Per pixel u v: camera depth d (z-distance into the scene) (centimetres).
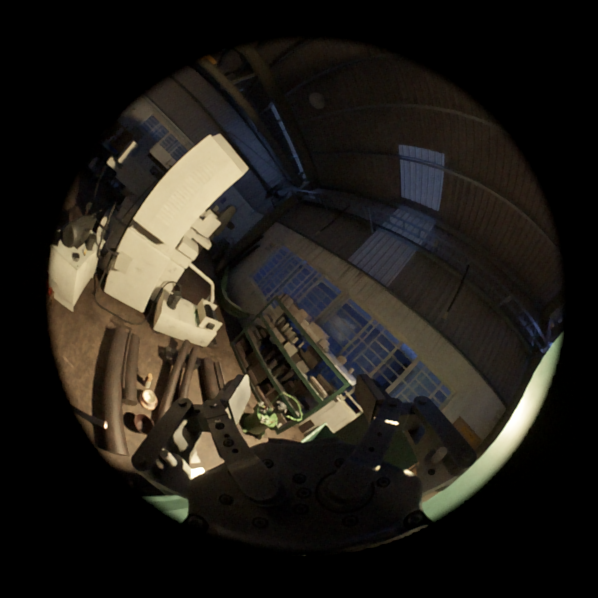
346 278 273.3
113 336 59.3
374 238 300.8
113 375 40.9
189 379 109.6
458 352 146.9
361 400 9.5
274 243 410.1
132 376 59.1
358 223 334.2
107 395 26.7
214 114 229.7
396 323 205.8
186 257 154.3
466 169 106.7
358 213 349.0
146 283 108.1
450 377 135.3
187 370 115.3
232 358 221.2
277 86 153.0
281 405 128.4
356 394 10.7
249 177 495.4
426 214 249.7
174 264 144.9
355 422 63.3
